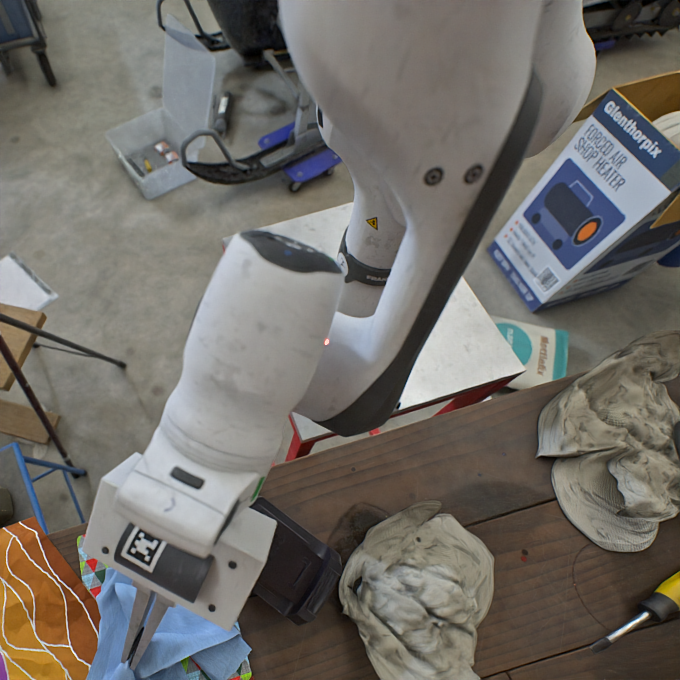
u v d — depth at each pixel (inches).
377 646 16.35
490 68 6.33
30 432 51.54
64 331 69.17
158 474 9.24
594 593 17.57
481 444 20.26
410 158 7.35
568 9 12.25
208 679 17.04
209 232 75.88
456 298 28.14
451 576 17.18
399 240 20.70
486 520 19.41
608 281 62.54
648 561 17.94
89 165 84.86
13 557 19.31
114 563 12.36
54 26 105.04
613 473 18.45
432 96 6.55
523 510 18.99
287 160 75.97
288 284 8.37
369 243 21.54
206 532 8.43
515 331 60.95
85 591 18.59
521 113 6.93
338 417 12.50
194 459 9.78
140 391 63.96
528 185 75.66
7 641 17.95
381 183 17.96
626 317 64.09
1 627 18.18
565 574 17.89
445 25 5.88
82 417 62.81
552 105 14.48
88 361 66.61
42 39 86.72
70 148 87.22
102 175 83.49
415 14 5.83
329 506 19.52
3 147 88.45
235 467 9.87
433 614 16.35
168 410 10.41
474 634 17.07
